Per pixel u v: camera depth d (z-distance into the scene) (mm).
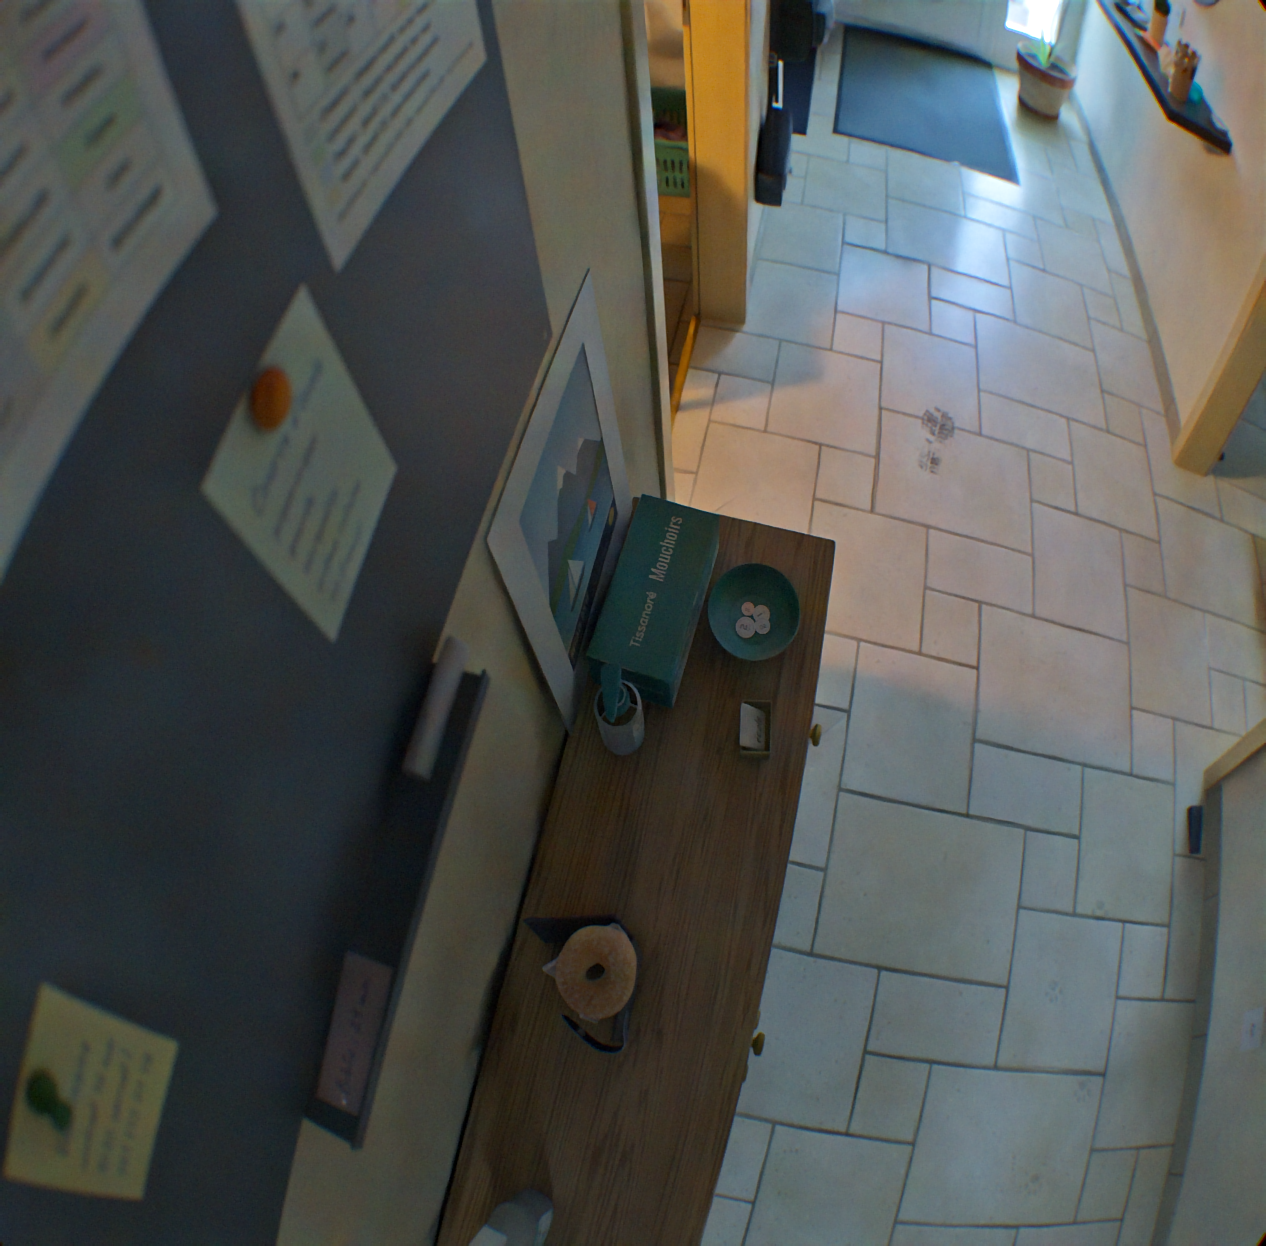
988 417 2172
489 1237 565
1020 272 2456
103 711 248
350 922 488
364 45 318
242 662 343
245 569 335
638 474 1242
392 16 331
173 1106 293
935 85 3086
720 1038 837
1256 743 1367
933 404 2204
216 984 337
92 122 174
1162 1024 1379
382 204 383
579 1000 723
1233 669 1737
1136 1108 1303
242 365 303
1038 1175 1292
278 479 348
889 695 1838
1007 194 2675
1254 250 1421
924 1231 1288
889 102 2995
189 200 240
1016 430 2145
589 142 723
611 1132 798
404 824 523
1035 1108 1368
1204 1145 1094
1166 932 1478
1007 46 3123
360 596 451
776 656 1033
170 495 273
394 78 354
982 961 1542
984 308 2376
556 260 707
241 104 250
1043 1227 1229
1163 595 1866
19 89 135
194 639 304
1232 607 1819
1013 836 1654
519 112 550
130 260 218
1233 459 2047
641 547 1036
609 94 749
